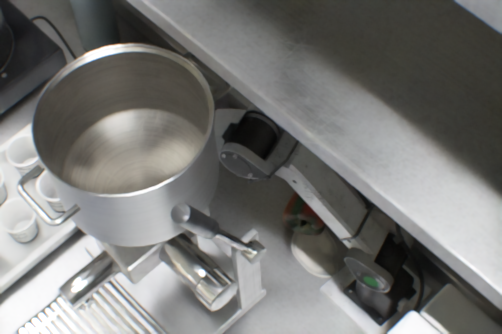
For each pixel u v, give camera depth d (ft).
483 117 2.860
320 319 4.811
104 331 4.774
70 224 5.063
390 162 2.782
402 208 2.695
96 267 4.233
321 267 4.972
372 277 4.384
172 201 3.569
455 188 2.724
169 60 3.777
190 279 4.198
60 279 4.990
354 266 4.394
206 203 3.834
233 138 4.125
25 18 5.762
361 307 4.774
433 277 4.900
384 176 2.757
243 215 5.167
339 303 4.806
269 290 4.913
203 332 4.692
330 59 3.005
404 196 2.717
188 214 3.347
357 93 2.927
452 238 2.634
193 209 3.385
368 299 4.717
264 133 4.129
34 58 5.575
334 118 2.877
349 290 4.842
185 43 3.136
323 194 4.162
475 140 2.814
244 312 4.790
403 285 4.545
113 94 4.029
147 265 4.292
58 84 3.726
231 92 5.430
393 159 2.788
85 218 3.657
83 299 4.210
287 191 5.240
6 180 5.340
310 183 4.112
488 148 2.797
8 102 5.554
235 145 4.074
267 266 4.991
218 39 3.069
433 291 4.868
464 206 2.690
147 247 4.254
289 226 5.007
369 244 4.349
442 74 2.957
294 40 3.054
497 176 2.741
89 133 4.118
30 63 5.555
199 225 3.449
